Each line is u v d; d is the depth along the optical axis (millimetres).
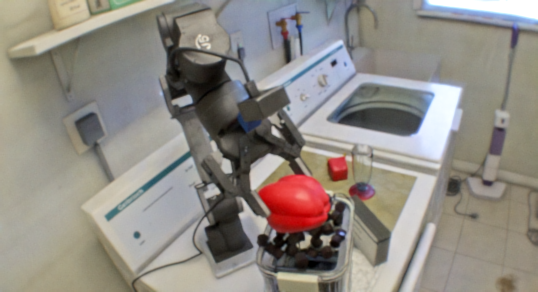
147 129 1019
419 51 2064
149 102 1003
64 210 824
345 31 1939
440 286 1572
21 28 620
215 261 777
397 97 1496
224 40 373
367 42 2251
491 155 1945
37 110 709
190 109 731
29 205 731
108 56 845
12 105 650
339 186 968
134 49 910
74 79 777
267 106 353
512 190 2030
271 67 1488
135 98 956
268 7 1373
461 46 1873
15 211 699
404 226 799
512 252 1620
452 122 1149
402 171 980
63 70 741
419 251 849
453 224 1908
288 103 368
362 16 2163
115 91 893
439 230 1894
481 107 1994
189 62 363
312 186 424
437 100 1307
